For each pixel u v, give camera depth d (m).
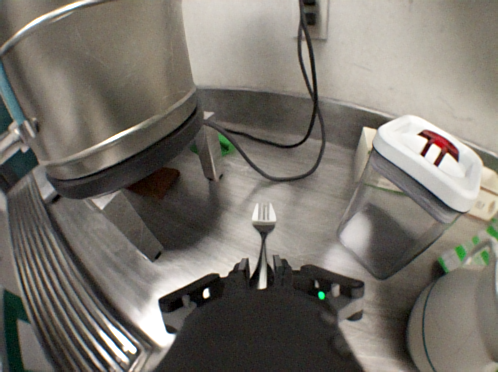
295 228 0.252
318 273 0.120
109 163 0.143
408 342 0.104
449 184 0.087
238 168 0.355
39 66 0.071
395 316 0.143
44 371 0.355
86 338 0.127
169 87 0.161
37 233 0.211
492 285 0.052
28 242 0.196
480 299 0.058
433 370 0.061
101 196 0.152
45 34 0.061
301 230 0.249
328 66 0.324
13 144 0.096
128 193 0.320
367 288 0.177
